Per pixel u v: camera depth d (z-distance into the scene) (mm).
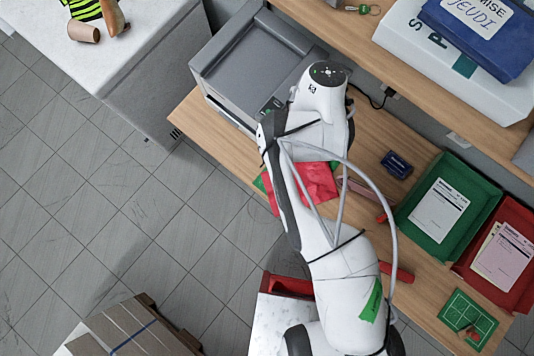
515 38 503
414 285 1083
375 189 453
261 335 1058
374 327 424
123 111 1339
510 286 1073
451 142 1116
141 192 1929
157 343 1450
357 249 454
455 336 1048
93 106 2052
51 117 2037
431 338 1743
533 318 1760
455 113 557
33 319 1780
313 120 528
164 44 1277
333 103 525
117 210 1907
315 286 473
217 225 1883
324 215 1137
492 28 507
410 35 532
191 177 1947
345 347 426
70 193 1931
